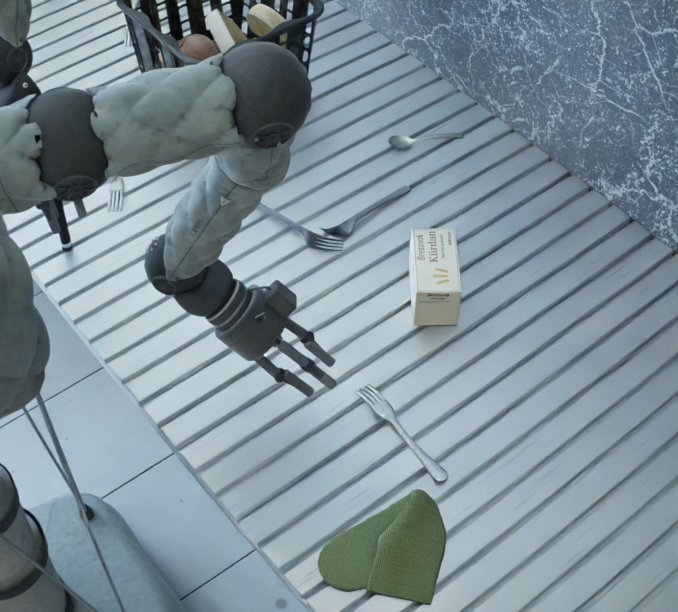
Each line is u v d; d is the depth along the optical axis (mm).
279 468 1435
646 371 1549
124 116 989
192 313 1341
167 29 2067
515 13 1738
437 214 1747
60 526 2079
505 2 1744
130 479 2366
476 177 1821
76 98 990
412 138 1880
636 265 1684
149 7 1887
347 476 1429
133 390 1512
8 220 1725
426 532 1366
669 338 1590
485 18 1804
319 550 1358
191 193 1208
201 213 1193
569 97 1734
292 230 1719
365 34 2065
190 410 1493
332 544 1360
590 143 1748
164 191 1772
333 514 1392
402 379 1534
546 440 1471
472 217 1745
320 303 1622
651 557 1354
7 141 968
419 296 1551
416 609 1307
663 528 1382
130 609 1970
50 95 990
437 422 1498
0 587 1721
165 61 1808
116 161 1003
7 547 1675
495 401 1512
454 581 1332
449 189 1788
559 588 1326
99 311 1606
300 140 1858
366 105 1922
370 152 1841
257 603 2181
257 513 1391
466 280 1657
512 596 1319
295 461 1443
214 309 1335
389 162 1825
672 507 1402
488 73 1870
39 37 2052
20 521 1693
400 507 1396
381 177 1807
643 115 1619
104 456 2402
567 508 1402
